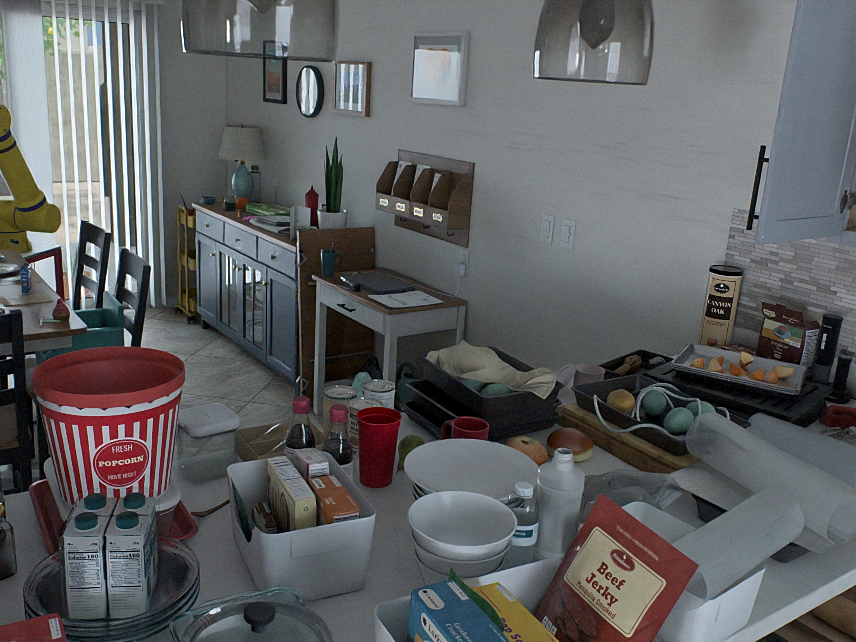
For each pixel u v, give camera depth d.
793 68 1.730
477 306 3.789
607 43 2.989
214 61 5.788
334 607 1.286
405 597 1.092
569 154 3.206
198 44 5.694
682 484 1.614
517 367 2.062
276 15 5.124
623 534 1.120
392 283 3.960
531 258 3.452
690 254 2.796
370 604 1.299
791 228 1.896
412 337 4.266
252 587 1.323
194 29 5.651
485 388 1.895
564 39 3.160
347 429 1.862
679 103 2.764
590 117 3.096
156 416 1.336
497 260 3.635
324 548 1.260
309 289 4.265
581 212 3.188
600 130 3.063
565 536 1.403
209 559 1.391
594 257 3.159
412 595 1.010
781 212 1.859
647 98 2.870
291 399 4.492
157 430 1.349
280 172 5.326
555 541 1.404
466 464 1.601
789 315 2.383
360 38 4.355
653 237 2.916
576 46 3.114
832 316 2.313
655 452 1.807
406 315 3.652
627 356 2.487
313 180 4.967
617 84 2.972
